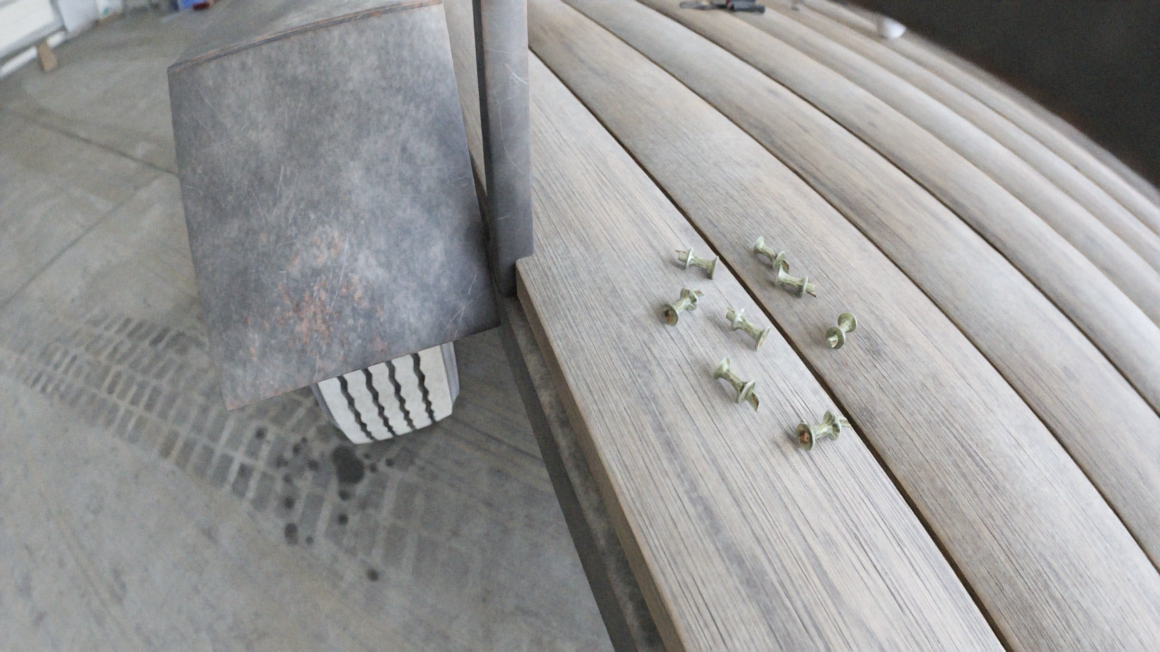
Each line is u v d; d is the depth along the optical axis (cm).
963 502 27.7
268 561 78.4
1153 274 46.0
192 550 77.8
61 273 136.5
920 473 29.6
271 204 41.1
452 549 82.6
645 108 69.0
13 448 86.7
